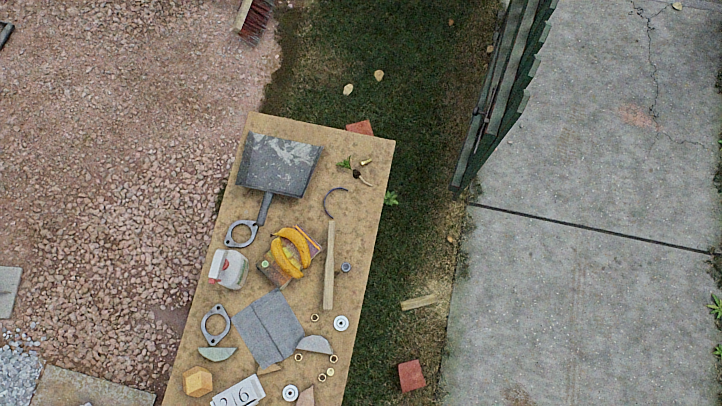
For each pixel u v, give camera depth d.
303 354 1.476
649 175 2.192
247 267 1.512
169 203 2.121
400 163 2.187
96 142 2.186
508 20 1.898
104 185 2.139
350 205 1.595
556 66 2.321
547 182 2.175
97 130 2.200
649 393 1.960
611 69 2.322
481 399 1.942
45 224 2.089
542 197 2.157
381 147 1.648
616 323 2.026
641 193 2.170
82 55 2.292
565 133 2.236
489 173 2.180
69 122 2.207
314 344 1.462
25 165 2.153
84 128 2.197
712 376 1.981
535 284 2.060
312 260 1.547
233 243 1.544
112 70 2.274
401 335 2.001
